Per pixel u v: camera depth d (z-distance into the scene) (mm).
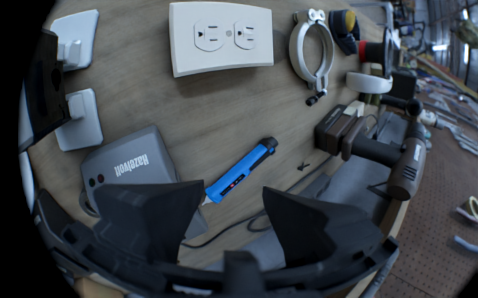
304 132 298
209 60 112
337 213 51
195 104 152
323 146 326
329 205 62
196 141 167
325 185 412
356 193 437
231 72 164
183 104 143
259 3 143
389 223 217
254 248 333
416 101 267
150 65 105
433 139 518
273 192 98
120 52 78
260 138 230
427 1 3007
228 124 187
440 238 149
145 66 102
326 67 253
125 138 102
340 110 322
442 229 165
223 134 188
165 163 111
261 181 270
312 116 296
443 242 131
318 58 247
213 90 159
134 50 88
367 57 336
